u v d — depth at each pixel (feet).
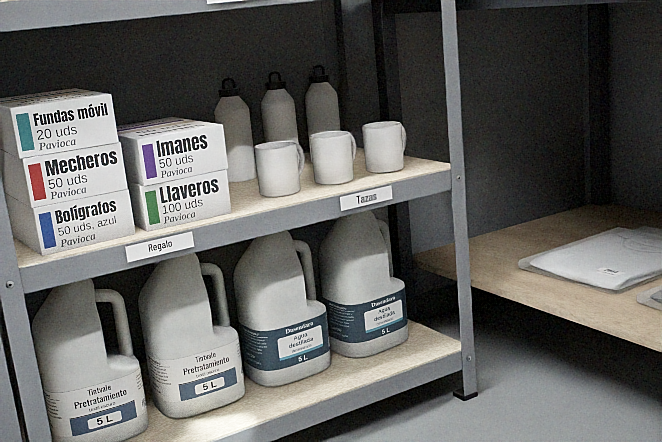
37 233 4.607
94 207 4.750
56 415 5.166
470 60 7.695
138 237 4.836
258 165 5.479
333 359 6.249
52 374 5.093
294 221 5.303
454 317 7.883
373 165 5.892
